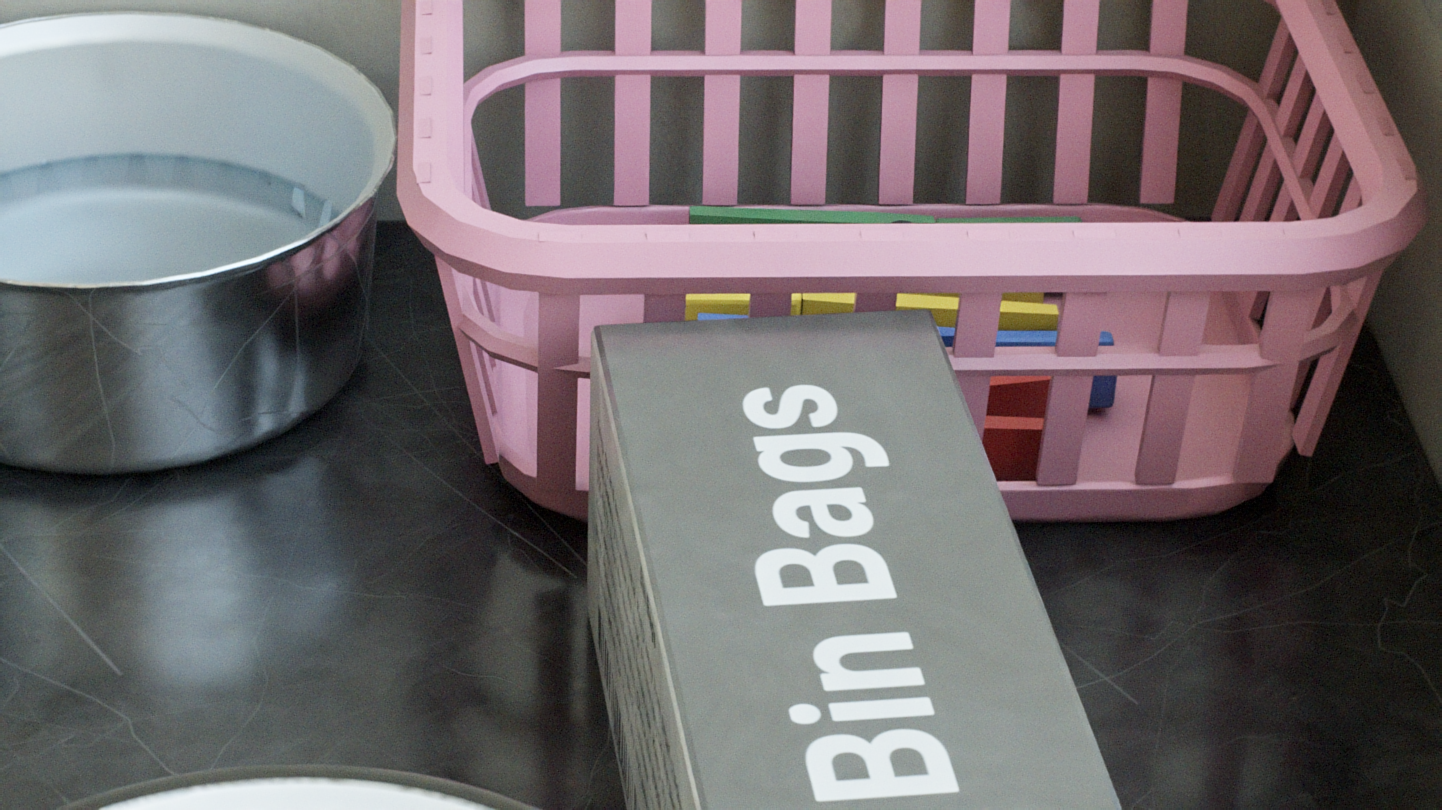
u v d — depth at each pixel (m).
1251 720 0.506
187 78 0.600
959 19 0.611
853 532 0.454
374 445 0.560
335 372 0.563
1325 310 0.549
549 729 0.499
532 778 0.489
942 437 0.474
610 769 0.492
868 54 0.601
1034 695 0.426
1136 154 0.628
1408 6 0.581
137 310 0.528
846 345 0.494
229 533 0.538
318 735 0.496
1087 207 0.614
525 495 0.544
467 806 0.361
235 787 0.363
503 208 0.625
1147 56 0.604
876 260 0.501
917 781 0.411
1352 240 0.507
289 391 0.553
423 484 0.551
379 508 0.545
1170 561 0.539
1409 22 0.581
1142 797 0.490
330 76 0.585
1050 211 0.614
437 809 0.363
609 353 0.490
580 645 0.516
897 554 0.451
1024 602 0.442
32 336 0.530
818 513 0.458
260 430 0.553
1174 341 0.519
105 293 0.525
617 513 0.474
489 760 0.492
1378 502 0.555
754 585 0.444
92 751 0.491
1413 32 0.578
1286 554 0.542
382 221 0.622
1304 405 0.548
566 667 0.511
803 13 0.597
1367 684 0.514
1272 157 0.583
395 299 0.598
